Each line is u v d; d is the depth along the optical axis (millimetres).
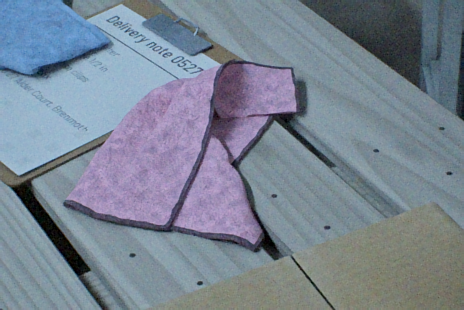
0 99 1309
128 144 1202
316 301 816
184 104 1219
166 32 1394
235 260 1084
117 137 1206
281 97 1264
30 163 1210
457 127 1226
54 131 1255
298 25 1405
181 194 1140
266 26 1408
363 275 834
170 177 1160
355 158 1195
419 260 843
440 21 3498
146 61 1354
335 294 820
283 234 1109
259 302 818
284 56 1353
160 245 1106
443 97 2580
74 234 1127
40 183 1192
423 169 1174
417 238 861
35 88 1323
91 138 1240
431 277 828
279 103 1257
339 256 851
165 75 1329
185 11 1447
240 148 1212
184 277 1070
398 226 873
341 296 818
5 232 1134
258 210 1139
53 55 1341
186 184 1149
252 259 1084
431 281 825
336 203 1140
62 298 1057
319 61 1341
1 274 1087
